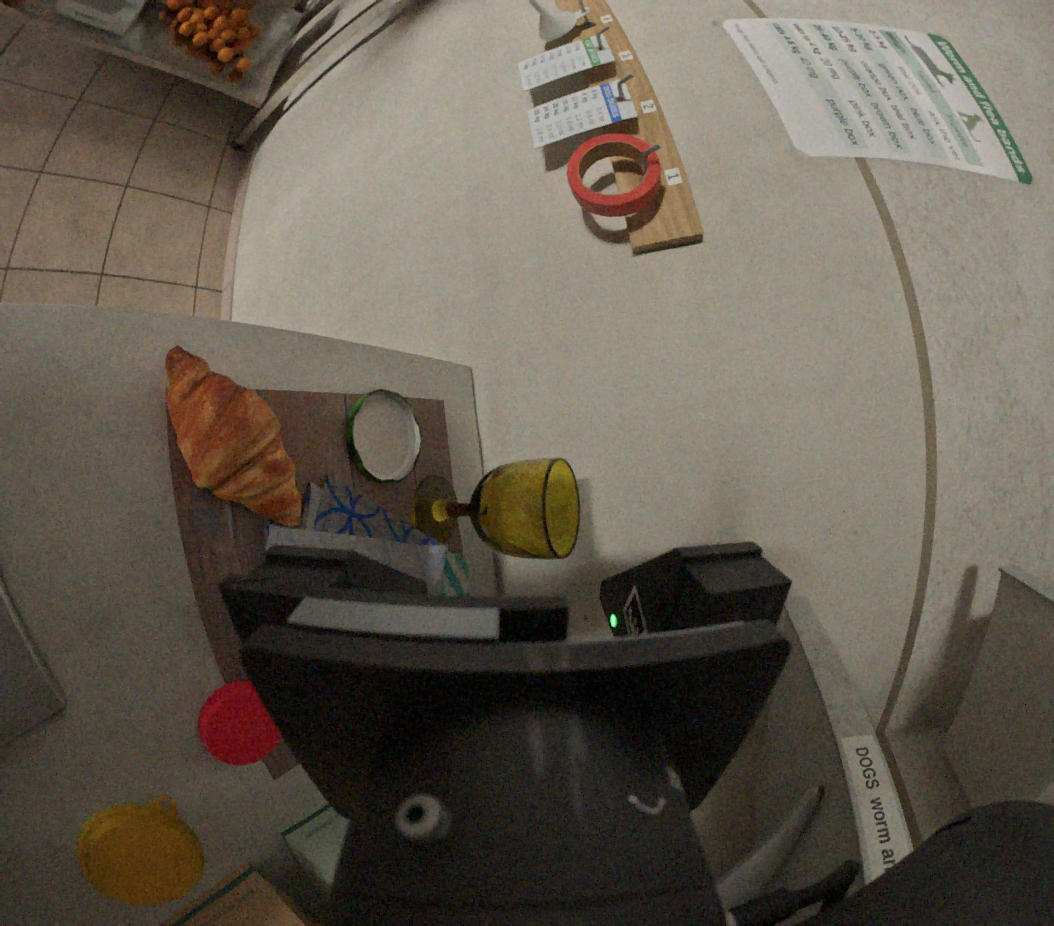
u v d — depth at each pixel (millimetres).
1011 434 176
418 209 482
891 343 248
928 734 201
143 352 139
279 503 198
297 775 184
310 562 82
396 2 427
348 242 558
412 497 343
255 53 523
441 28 433
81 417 106
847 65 179
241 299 775
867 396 268
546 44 356
